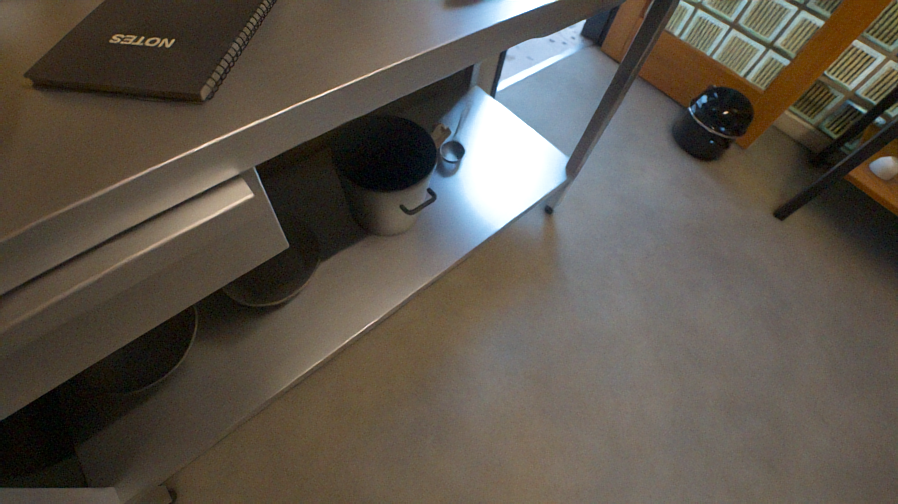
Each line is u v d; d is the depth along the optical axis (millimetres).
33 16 335
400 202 863
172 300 367
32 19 333
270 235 401
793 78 1431
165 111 280
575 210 1423
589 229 1381
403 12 384
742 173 1627
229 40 315
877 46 1429
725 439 1026
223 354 810
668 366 1129
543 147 1244
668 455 994
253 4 349
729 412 1068
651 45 840
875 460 1017
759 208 1522
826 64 1328
